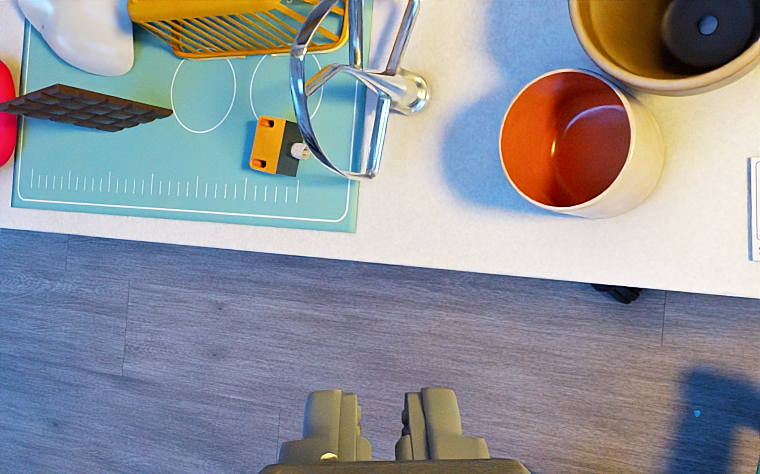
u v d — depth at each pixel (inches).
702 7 21.67
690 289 21.83
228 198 28.83
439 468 3.99
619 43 20.31
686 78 18.25
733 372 49.37
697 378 50.28
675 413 50.80
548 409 54.43
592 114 23.12
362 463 4.05
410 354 59.16
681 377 50.71
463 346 57.32
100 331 73.07
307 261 63.41
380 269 60.49
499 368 56.07
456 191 24.97
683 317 50.77
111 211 31.35
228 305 66.72
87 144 32.05
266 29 28.33
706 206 21.70
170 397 69.17
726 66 17.87
